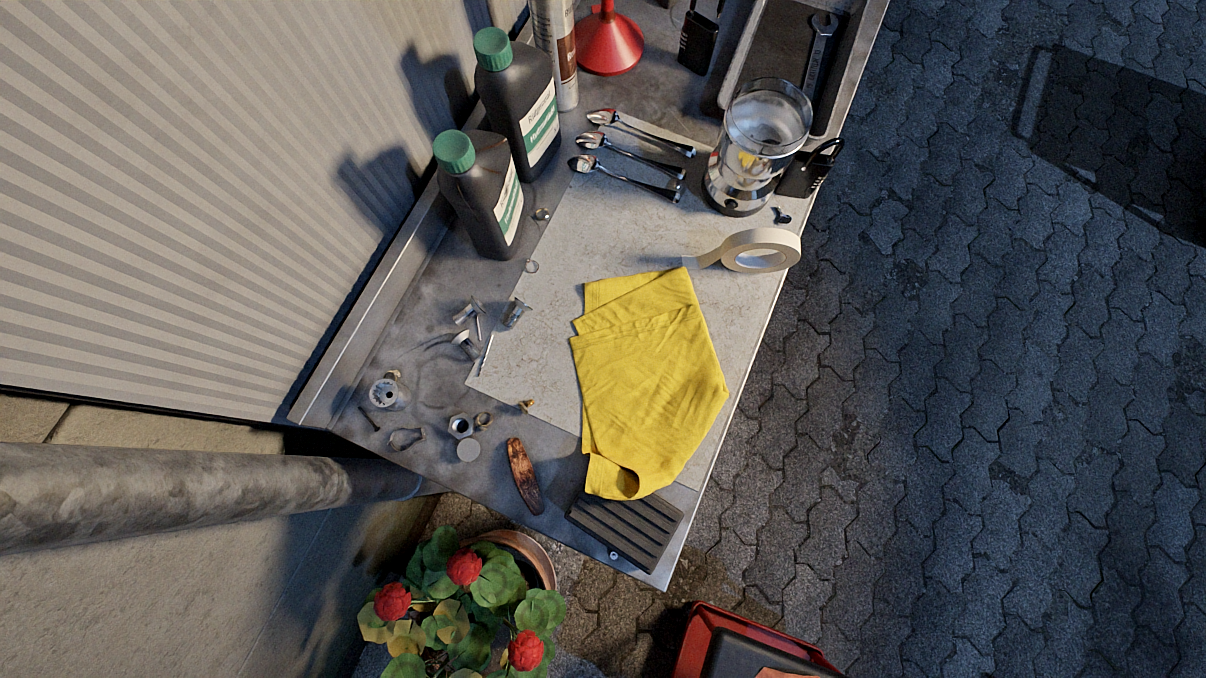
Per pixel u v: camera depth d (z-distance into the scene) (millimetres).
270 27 414
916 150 1754
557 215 740
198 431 553
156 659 639
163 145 374
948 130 1776
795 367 1552
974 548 1422
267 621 870
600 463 597
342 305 655
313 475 610
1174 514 1449
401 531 1340
